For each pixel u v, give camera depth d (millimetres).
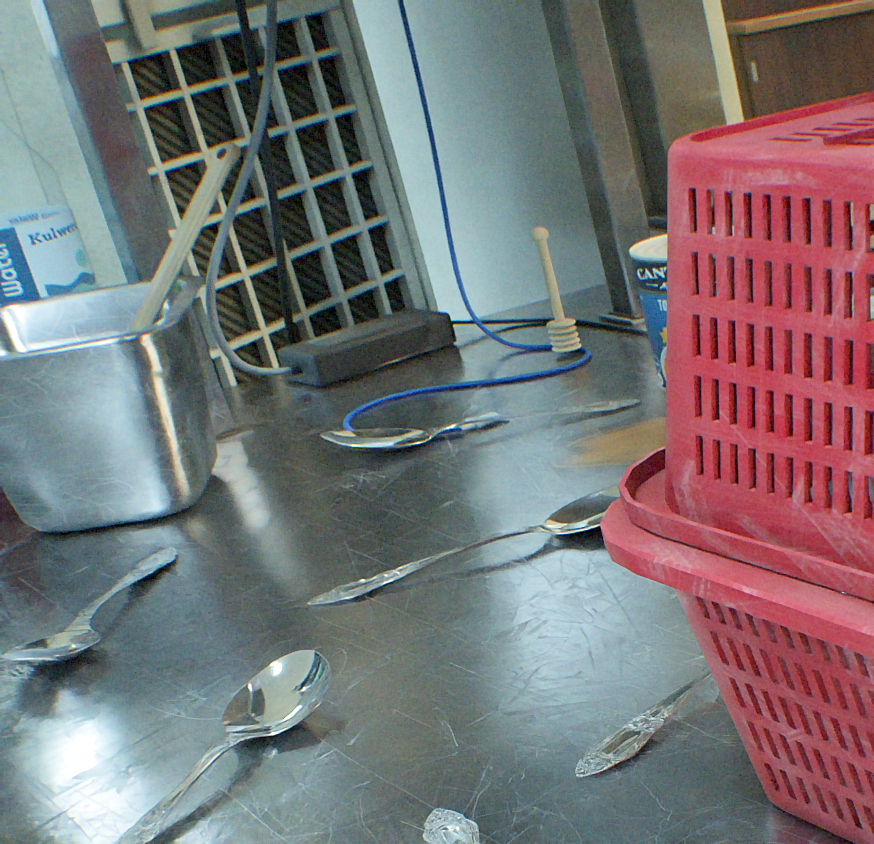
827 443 572
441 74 1635
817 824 698
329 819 768
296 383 1422
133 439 1117
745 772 751
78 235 1268
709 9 1464
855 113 605
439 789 778
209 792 808
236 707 867
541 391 1297
